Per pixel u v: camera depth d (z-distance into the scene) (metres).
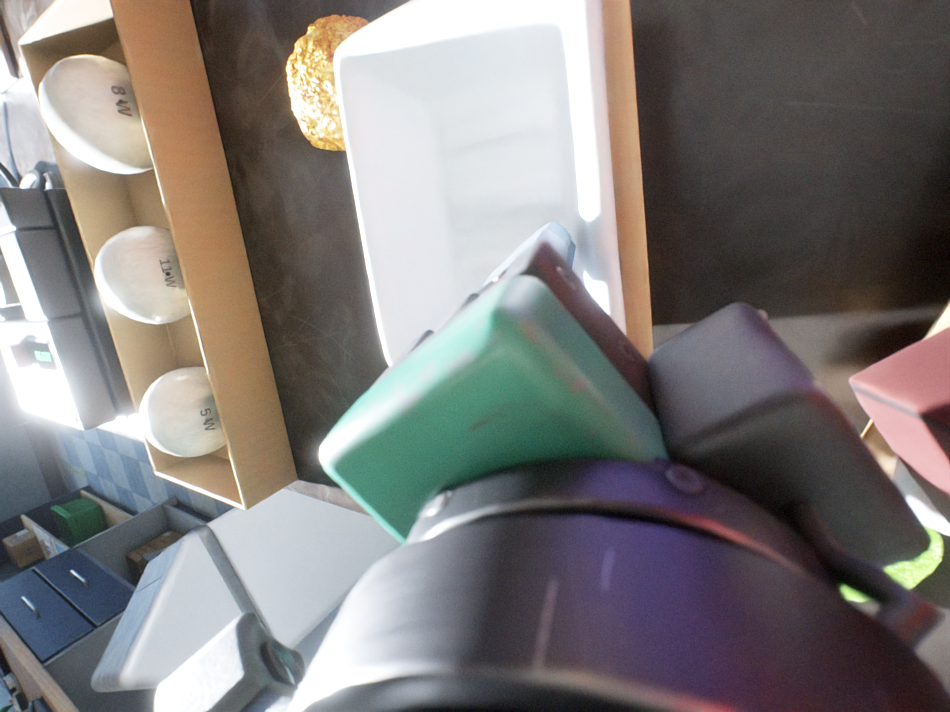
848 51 0.117
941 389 0.068
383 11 0.184
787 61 0.123
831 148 0.123
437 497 0.052
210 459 0.355
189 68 0.243
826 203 0.127
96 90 0.226
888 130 0.116
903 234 0.120
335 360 0.257
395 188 0.156
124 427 0.465
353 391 0.256
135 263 0.245
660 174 0.147
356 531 1.319
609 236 0.113
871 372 0.079
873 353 0.130
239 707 0.068
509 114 0.143
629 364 0.066
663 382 0.063
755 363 0.052
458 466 0.051
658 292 0.157
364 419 0.053
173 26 0.236
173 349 0.351
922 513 0.095
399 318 0.162
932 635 0.140
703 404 0.053
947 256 0.117
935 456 0.072
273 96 0.229
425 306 0.167
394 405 0.051
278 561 1.137
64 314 0.328
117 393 0.357
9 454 3.743
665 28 0.136
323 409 0.275
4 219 0.308
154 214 0.314
